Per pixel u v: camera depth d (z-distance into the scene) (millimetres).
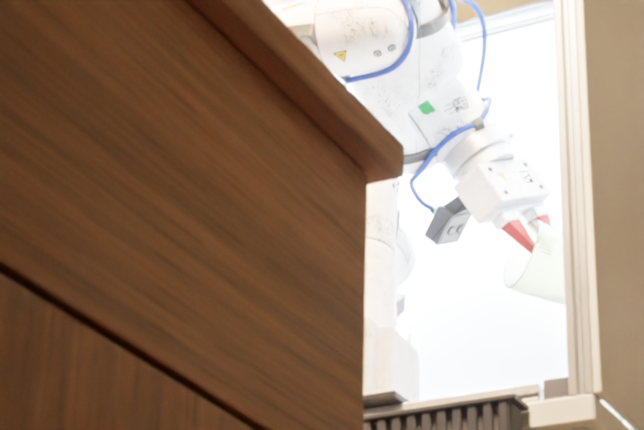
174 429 574
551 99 2151
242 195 649
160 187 596
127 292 564
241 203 648
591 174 1330
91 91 567
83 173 553
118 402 547
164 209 595
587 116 1352
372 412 1348
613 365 1287
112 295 555
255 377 632
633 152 1454
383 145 752
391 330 1404
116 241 563
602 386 1253
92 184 557
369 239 1481
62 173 542
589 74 1378
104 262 555
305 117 713
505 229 1803
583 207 1319
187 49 632
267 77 691
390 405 1343
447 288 2108
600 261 1308
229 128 650
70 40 561
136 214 578
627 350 1327
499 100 2189
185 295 597
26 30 539
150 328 572
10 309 504
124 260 566
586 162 1335
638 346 1357
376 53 1635
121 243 566
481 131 1830
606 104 1407
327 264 706
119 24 591
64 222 538
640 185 1454
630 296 1363
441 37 1761
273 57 677
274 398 642
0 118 518
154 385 568
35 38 543
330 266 708
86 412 530
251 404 625
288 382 655
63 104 550
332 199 722
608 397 1261
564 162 1344
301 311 676
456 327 2079
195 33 640
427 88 1785
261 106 678
